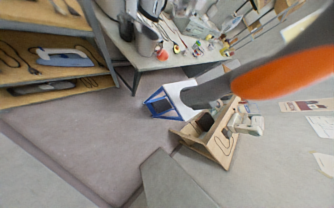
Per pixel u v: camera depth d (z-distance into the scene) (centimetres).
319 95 107.3
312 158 56.5
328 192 42.6
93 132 84.9
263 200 48.8
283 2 111.6
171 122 140.8
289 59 16.0
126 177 88.8
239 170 67.7
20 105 60.9
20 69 43.6
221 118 93.9
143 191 85.9
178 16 34.5
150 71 147.9
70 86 73.6
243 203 50.9
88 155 78.5
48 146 67.9
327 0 162.1
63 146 72.0
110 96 102.5
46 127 70.1
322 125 72.7
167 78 166.2
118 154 90.7
